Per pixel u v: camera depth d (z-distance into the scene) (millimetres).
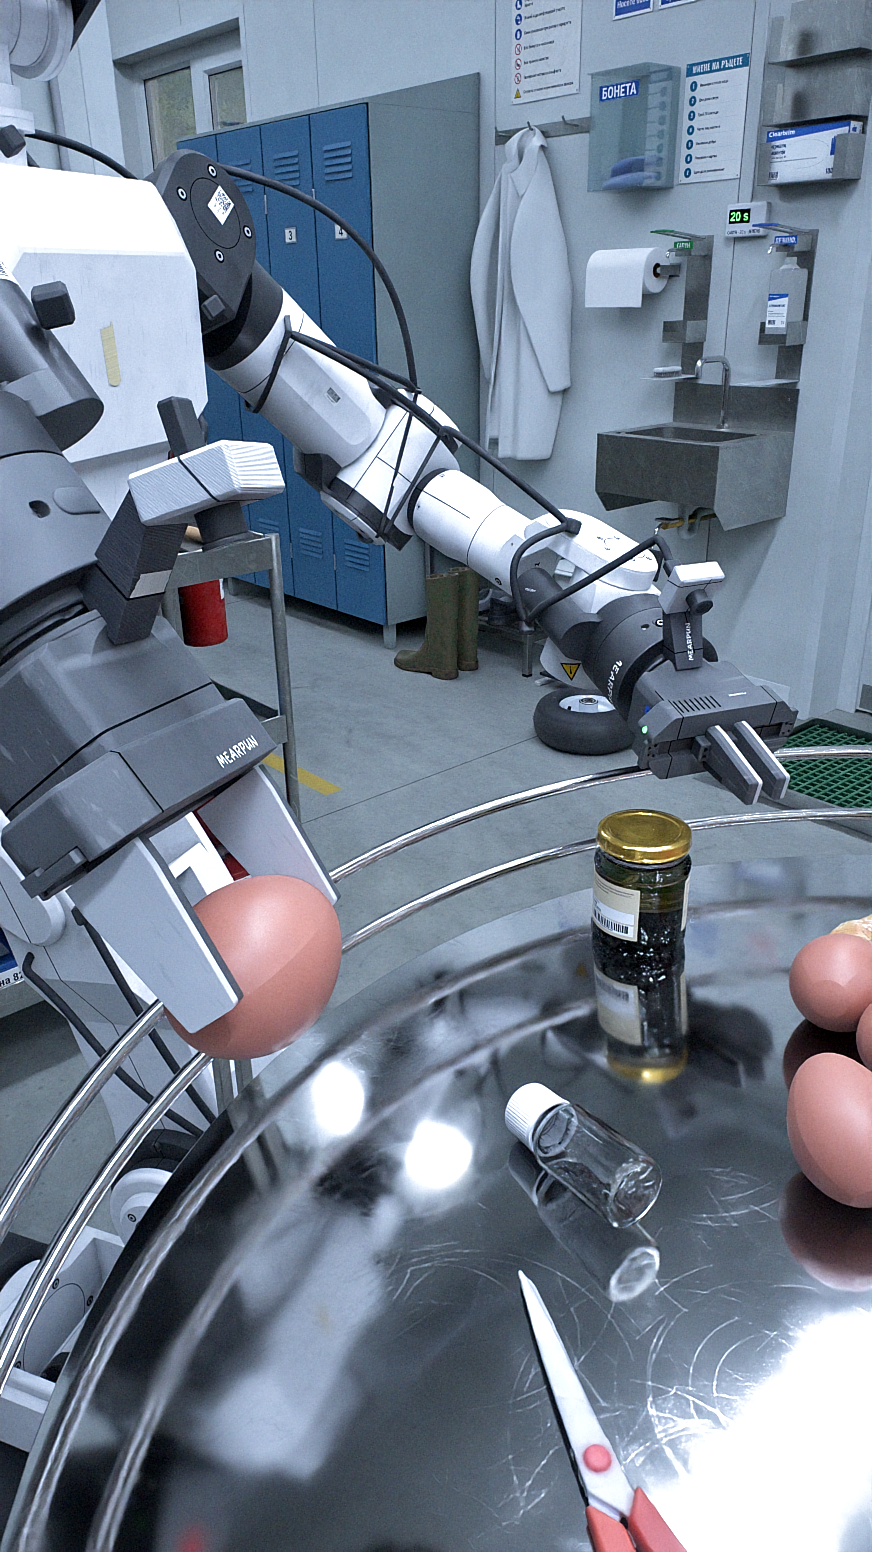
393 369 3824
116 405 680
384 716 3570
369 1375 475
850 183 2883
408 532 1052
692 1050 669
